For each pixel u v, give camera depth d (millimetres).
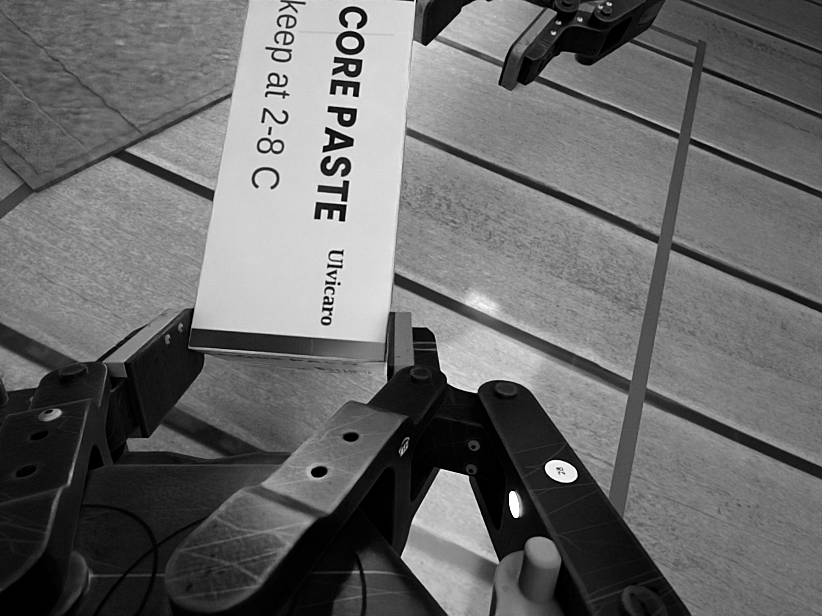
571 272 389
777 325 395
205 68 435
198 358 144
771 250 439
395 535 87
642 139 492
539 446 82
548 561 60
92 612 53
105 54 424
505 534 83
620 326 369
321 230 147
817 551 305
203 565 50
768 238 447
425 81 484
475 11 566
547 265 388
